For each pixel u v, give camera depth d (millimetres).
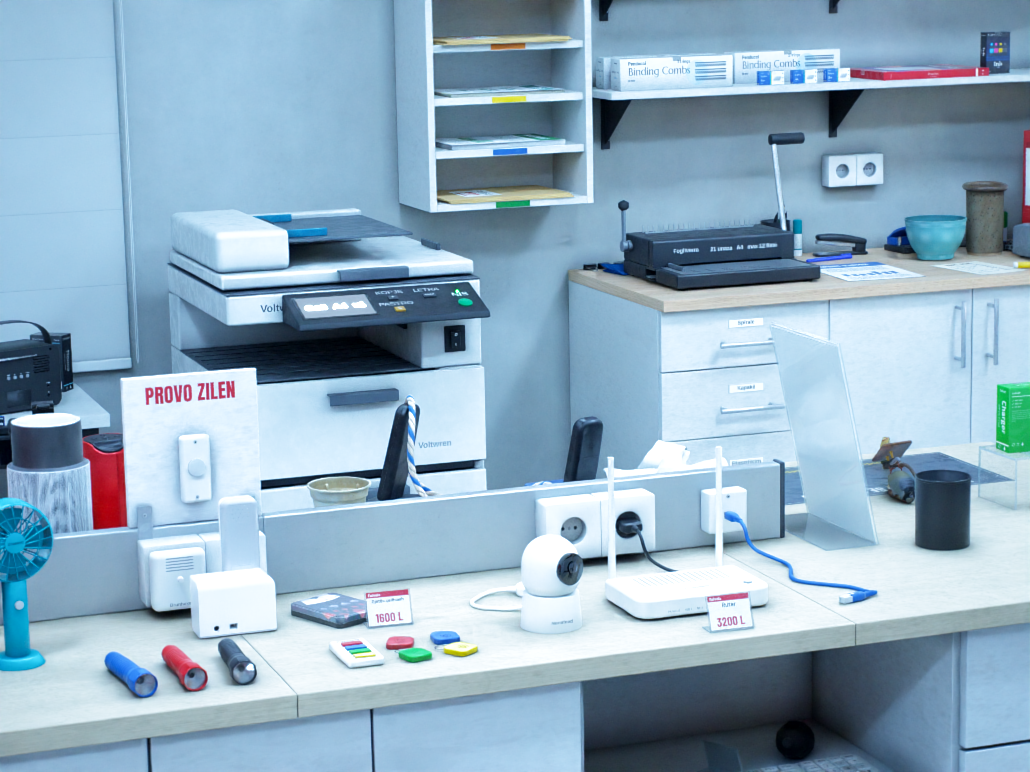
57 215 5945
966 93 6766
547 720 3038
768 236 6237
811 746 3462
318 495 3577
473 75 6251
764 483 3560
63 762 2833
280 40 6081
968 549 3498
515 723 3023
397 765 2978
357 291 5500
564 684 3038
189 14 5992
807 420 3631
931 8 6687
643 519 3455
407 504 3375
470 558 3420
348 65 6151
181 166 6046
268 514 3318
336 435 5525
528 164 6341
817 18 6574
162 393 3236
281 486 5813
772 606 3226
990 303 6190
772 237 6241
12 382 5575
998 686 3258
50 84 5891
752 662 3605
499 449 6459
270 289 5484
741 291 5997
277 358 5742
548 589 3114
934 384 6185
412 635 3127
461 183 6287
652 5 6405
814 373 3559
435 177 6013
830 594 3278
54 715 2834
